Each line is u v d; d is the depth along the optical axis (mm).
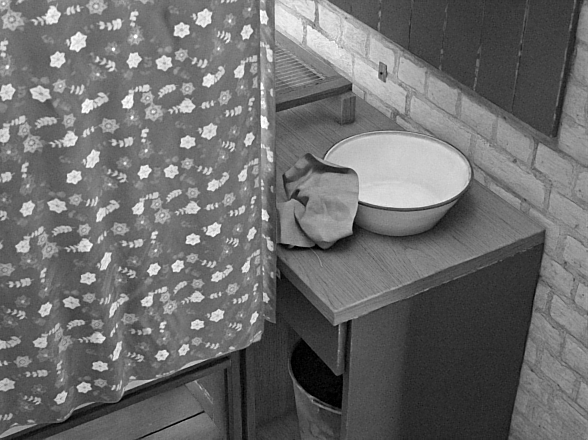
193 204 1548
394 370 1948
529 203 2017
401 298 1847
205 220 1570
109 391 1635
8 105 1302
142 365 1675
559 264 1992
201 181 1527
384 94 2349
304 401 2238
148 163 1474
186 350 1712
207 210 1561
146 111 1428
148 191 1497
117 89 1375
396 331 1889
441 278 1881
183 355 1712
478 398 2164
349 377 1883
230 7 1412
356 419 1962
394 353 1920
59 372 1565
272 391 2541
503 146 2032
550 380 2130
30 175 1378
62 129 1352
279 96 2232
